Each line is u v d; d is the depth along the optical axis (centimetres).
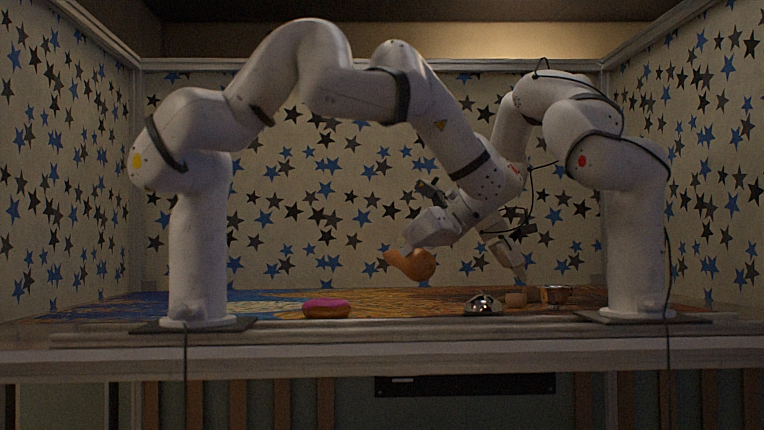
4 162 149.2
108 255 213.4
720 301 174.5
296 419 260.0
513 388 262.7
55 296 174.5
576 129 121.1
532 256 244.3
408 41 487.0
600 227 246.0
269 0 440.4
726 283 171.7
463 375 262.2
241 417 257.3
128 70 234.7
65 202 181.3
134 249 234.2
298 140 241.5
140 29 433.8
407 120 107.4
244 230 239.4
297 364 112.5
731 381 266.3
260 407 259.7
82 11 183.7
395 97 103.5
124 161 229.6
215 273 116.8
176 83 240.0
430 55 487.1
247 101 108.2
